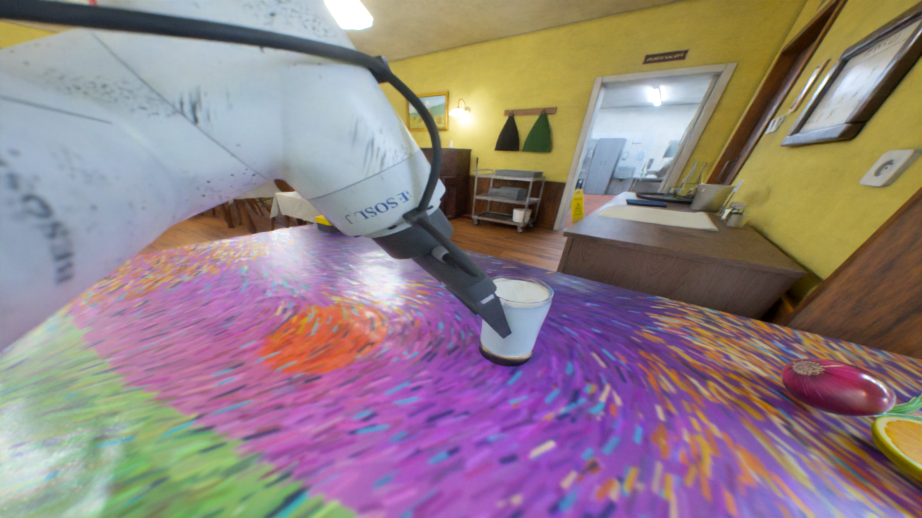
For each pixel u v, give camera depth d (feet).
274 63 0.325
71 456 0.679
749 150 4.881
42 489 0.613
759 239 2.497
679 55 7.638
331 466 0.677
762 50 6.835
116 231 0.210
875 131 1.988
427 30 9.439
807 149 2.878
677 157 8.850
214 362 0.990
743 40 6.927
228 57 0.308
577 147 10.029
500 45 9.970
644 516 0.603
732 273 2.008
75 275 0.172
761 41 6.783
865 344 1.602
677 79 8.140
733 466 0.709
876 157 1.858
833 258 1.813
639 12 7.701
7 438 0.715
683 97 17.802
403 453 0.712
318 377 0.941
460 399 0.875
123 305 1.318
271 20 0.308
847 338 1.634
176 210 0.352
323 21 0.347
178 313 1.270
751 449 0.753
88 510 0.581
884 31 2.277
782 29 6.540
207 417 0.789
